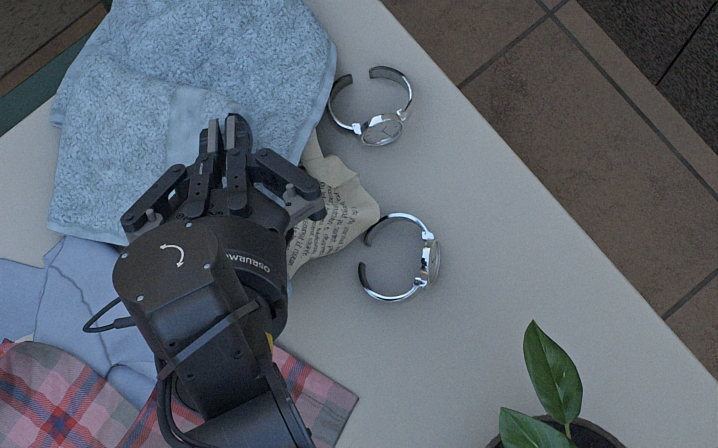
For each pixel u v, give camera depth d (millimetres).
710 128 1723
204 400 686
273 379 687
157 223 828
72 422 933
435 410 957
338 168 972
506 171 990
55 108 985
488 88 1782
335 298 972
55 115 983
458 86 1783
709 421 957
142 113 933
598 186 1758
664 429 955
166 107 924
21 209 983
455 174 989
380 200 985
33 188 986
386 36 1009
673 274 1736
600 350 966
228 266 690
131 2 987
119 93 943
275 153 846
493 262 977
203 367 673
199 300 658
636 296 973
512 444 699
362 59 1006
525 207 985
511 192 987
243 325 702
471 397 959
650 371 963
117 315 949
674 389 961
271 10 963
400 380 961
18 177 987
